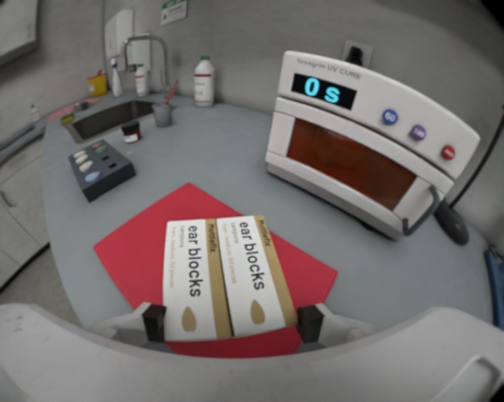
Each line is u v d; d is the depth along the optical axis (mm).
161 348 107
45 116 797
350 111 147
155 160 295
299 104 177
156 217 201
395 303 139
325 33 286
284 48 377
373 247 196
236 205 231
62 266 136
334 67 127
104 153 261
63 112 735
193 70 603
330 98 151
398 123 120
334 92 144
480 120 137
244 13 344
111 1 469
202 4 366
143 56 643
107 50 687
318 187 238
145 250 169
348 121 155
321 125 176
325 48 317
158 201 220
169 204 218
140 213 203
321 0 216
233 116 492
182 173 272
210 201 228
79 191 225
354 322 61
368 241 203
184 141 353
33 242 749
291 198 250
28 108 613
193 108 543
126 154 308
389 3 122
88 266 146
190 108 543
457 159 90
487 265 143
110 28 536
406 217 161
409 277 161
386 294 148
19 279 640
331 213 235
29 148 548
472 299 108
